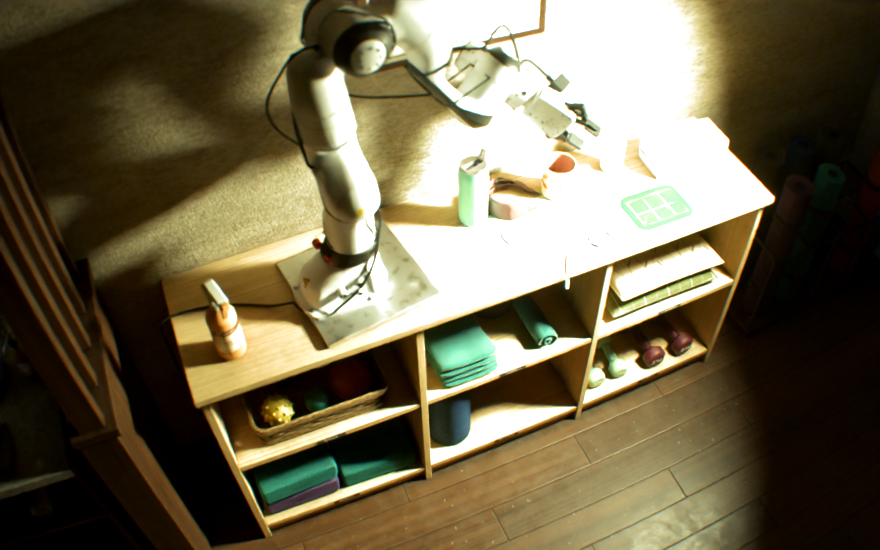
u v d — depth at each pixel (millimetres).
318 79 1443
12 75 1418
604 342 2636
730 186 2140
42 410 1639
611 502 2387
